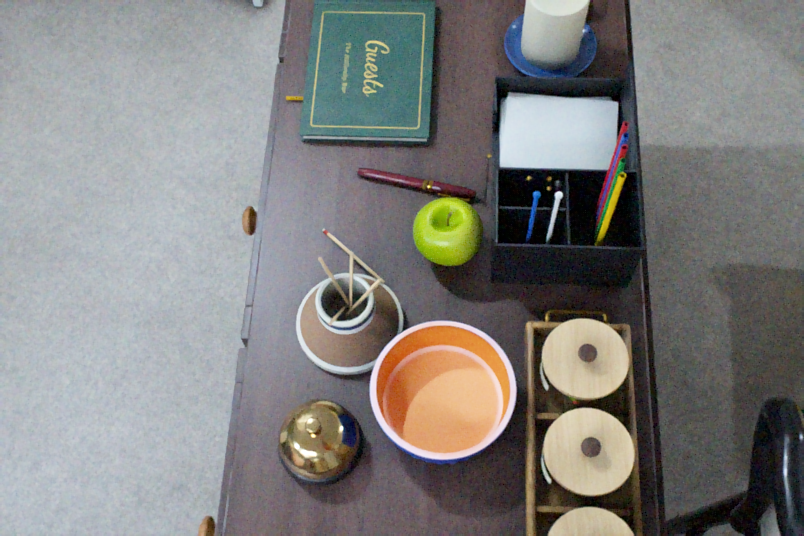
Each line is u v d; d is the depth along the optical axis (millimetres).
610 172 917
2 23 2303
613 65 1136
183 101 2184
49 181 2102
